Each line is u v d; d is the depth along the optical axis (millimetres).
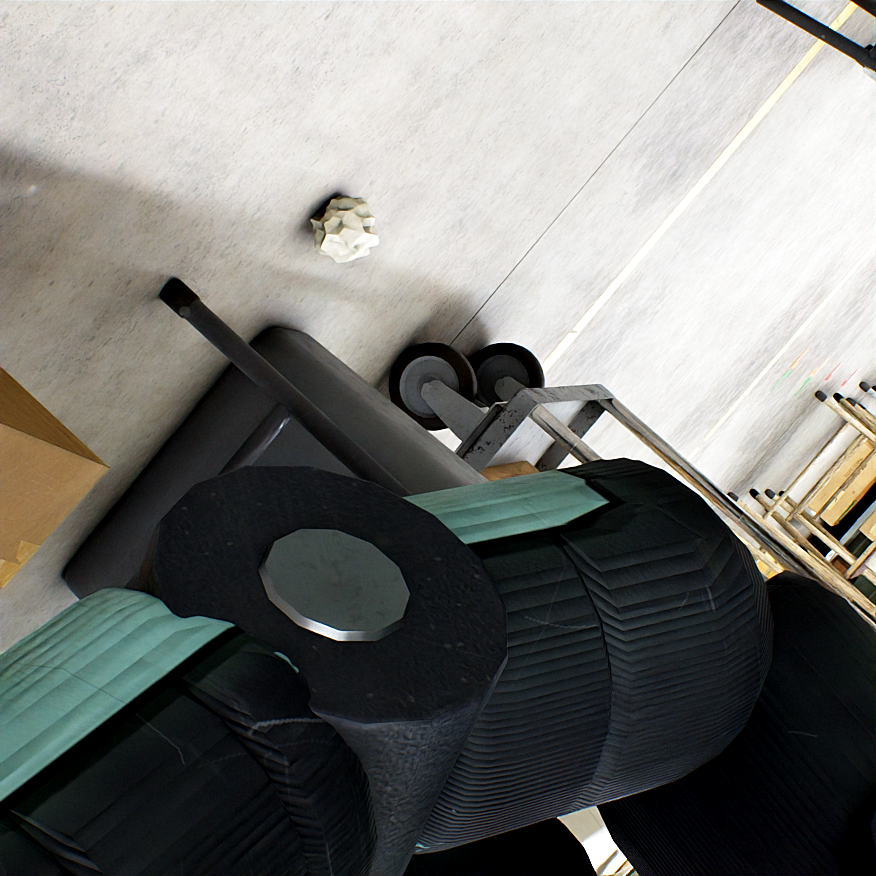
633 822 171
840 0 3965
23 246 2125
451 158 2920
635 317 4508
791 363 6706
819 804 162
